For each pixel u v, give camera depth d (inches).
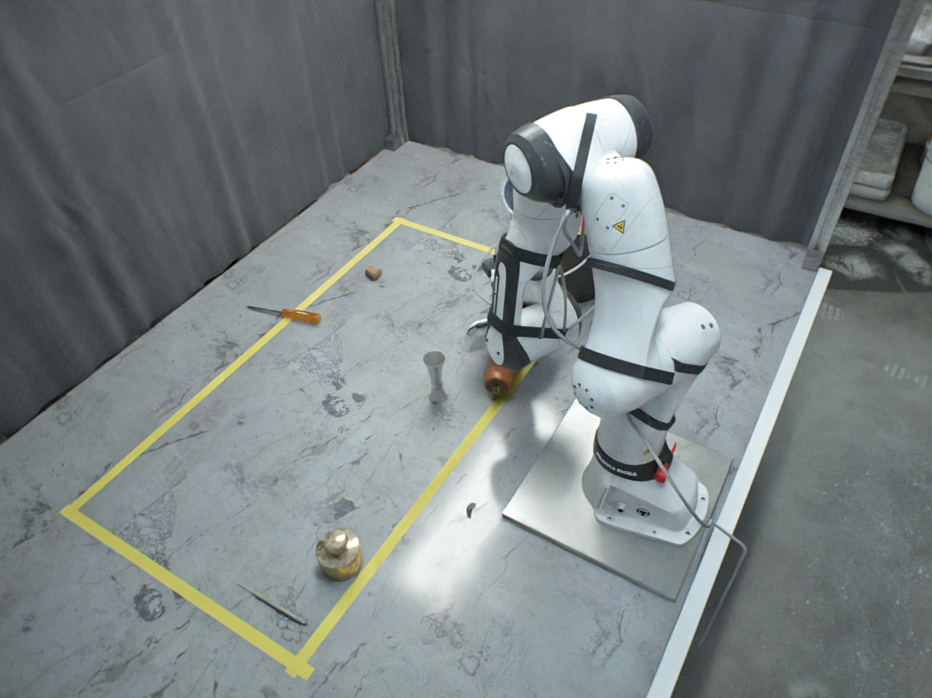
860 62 57.89
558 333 41.25
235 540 49.67
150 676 43.24
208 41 60.64
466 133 84.03
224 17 61.40
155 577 47.89
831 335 101.31
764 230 71.60
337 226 76.34
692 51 64.41
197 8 58.64
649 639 43.61
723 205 72.38
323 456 54.55
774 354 60.29
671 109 68.78
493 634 44.22
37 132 50.96
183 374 61.43
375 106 83.58
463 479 52.53
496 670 42.66
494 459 53.70
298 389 59.63
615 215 35.98
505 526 49.59
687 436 54.51
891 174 110.33
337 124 79.68
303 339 63.96
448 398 58.25
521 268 45.09
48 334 57.19
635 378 38.74
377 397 58.64
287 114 71.99
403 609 45.61
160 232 63.51
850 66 58.27
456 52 77.45
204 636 44.87
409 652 43.64
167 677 43.15
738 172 69.37
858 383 94.71
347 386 59.65
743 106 64.92
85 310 59.54
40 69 49.85
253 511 51.29
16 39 47.79
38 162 52.04
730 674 68.98
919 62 95.97
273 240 74.98
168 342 64.40
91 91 53.49
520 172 37.21
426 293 67.83
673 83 66.98
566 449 53.47
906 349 98.78
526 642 43.79
